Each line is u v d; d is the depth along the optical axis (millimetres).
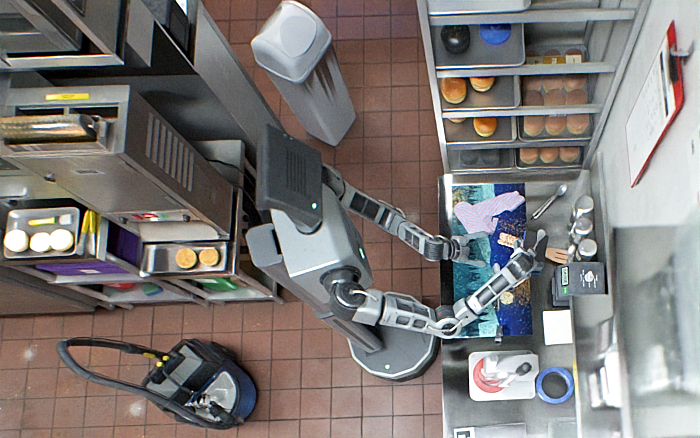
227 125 2007
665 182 1036
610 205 1477
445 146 1570
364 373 2442
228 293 2353
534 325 1554
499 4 1137
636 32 1150
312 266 1077
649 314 649
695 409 629
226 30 2761
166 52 1619
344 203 1300
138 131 1443
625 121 1298
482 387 1478
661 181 1059
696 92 876
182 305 2503
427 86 2703
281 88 2277
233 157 2032
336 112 2475
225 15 2777
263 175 855
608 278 1474
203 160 1780
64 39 1261
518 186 1628
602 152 1548
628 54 1216
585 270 1442
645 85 1075
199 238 1909
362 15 2777
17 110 1409
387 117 2672
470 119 1638
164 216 1755
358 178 2614
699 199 870
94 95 1408
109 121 1386
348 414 2408
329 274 1114
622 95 1317
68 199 1775
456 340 1546
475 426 1502
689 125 910
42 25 1223
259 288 2231
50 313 2492
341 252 1094
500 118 1638
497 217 1610
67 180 1510
